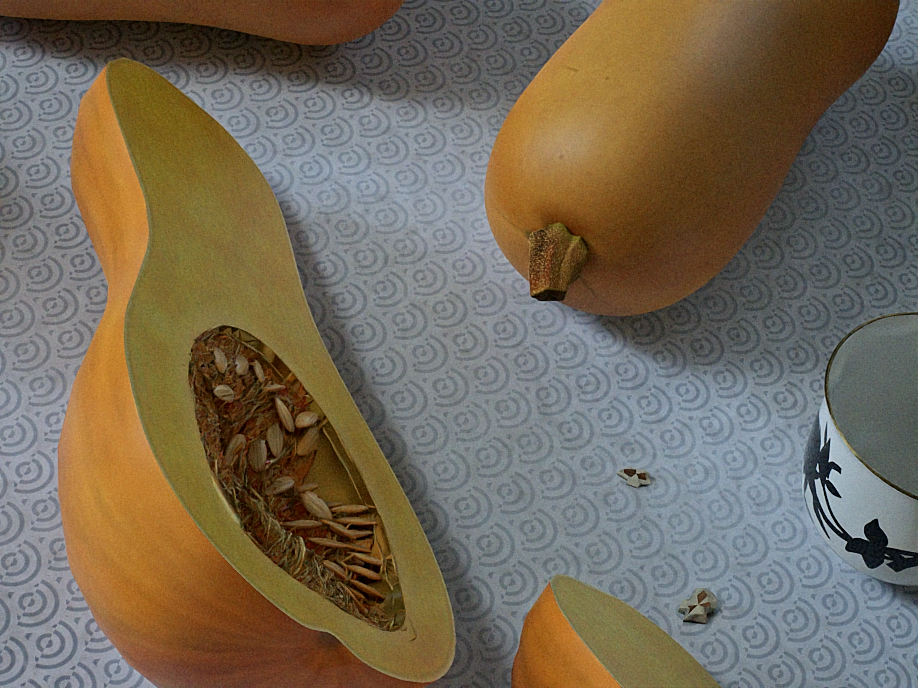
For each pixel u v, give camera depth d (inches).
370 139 31.70
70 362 27.90
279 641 21.33
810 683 26.17
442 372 28.77
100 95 27.02
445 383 28.64
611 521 27.46
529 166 27.63
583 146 27.26
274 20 30.90
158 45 32.45
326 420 25.77
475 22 33.96
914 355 27.45
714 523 27.69
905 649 26.74
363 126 31.87
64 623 25.13
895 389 27.97
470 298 29.78
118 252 25.52
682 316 30.17
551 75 28.37
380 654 22.36
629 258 27.55
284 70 32.48
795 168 32.73
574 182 27.26
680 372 29.43
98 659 24.86
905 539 25.71
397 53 33.15
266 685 21.85
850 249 31.67
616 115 27.32
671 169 27.23
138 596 21.29
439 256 30.25
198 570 20.89
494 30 33.89
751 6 29.07
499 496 27.47
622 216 27.23
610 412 28.73
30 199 29.81
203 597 21.00
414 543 25.39
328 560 24.27
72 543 22.17
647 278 27.84
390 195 30.95
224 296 25.56
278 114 31.78
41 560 25.69
